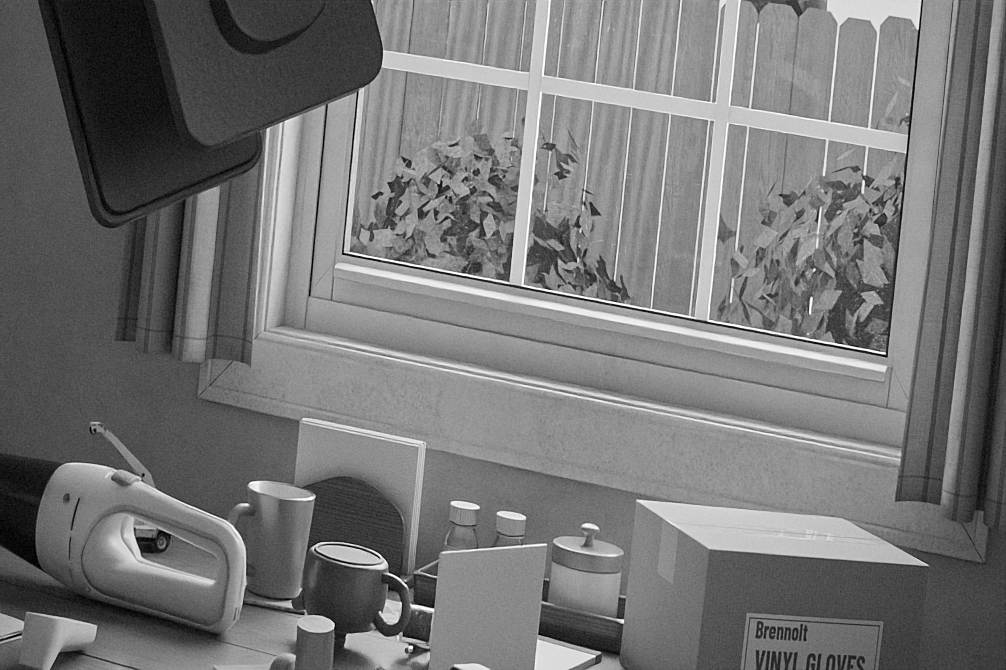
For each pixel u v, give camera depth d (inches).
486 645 81.20
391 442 98.43
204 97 11.22
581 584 93.65
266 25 11.13
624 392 104.42
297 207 109.00
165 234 101.60
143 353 108.94
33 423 110.87
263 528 90.69
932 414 95.12
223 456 107.74
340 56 11.58
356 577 84.45
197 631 84.76
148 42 13.68
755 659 83.48
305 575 85.49
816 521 92.11
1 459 87.65
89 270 109.77
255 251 104.22
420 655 87.03
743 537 85.85
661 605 86.82
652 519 88.63
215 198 101.61
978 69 94.75
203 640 83.61
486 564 80.72
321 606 84.65
